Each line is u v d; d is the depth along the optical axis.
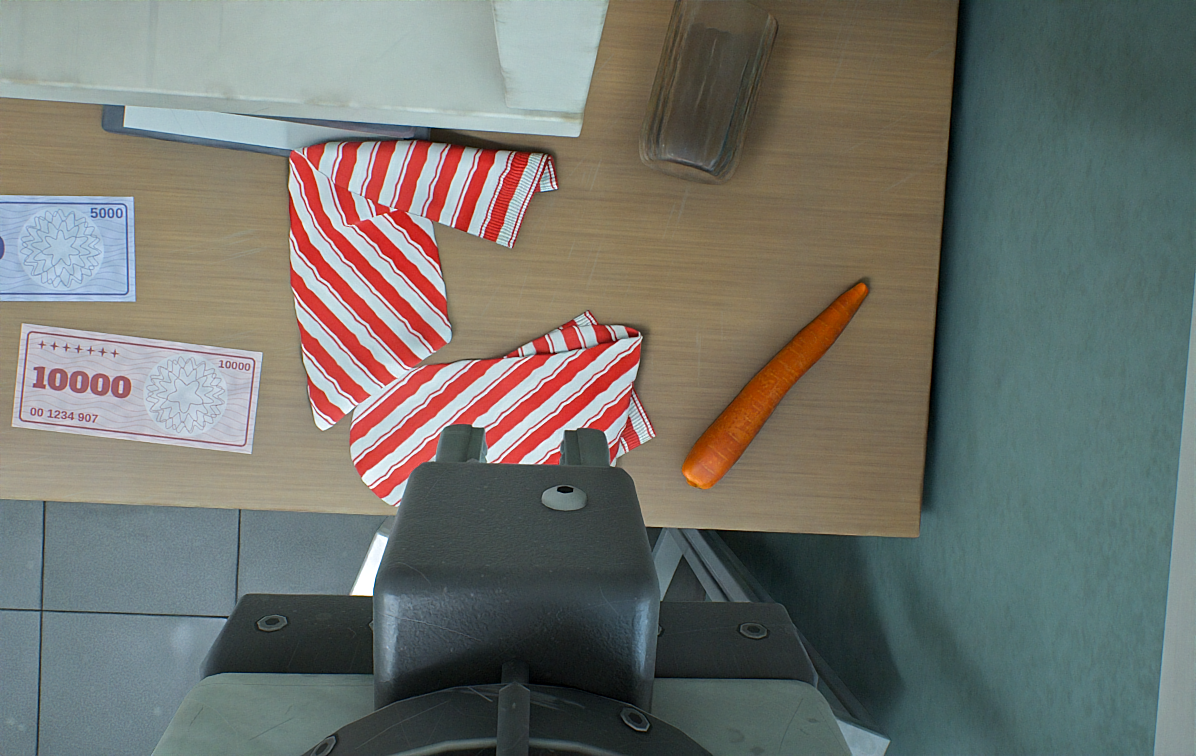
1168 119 0.441
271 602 0.136
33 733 1.501
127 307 0.603
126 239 0.600
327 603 0.136
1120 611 0.456
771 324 0.629
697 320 0.626
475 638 0.103
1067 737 0.495
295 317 0.610
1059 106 0.535
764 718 0.115
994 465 0.587
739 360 0.629
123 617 1.500
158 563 1.499
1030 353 0.552
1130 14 0.474
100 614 1.498
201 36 0.213
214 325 0.607
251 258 0.606
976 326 0.621
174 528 1.498
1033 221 0.556
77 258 0.599
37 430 0.603
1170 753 0.416
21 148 0.594
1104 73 0.493
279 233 0.606
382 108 0.216
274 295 0.608
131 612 1.501
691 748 0.100
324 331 0.608
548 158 0.610
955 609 0.630
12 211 0.595
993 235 0.605
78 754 1.507
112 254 0.600
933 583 0.666
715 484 0.632
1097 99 0.498
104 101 0.225
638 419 0.624
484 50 0.217
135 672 1.506
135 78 0.212
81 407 0.604
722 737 0.111
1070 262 0.515
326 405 0.603
